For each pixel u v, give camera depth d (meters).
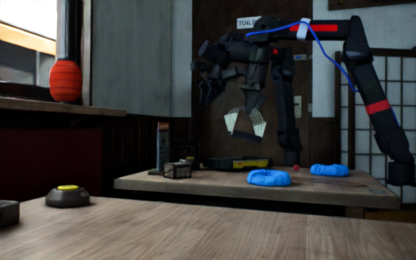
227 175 1.144
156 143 2.426
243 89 1.052
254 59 1.071
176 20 2.675
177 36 2.670
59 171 1.394
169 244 0.461
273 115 2.433
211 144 2.572
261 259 0.411
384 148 0.959
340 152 2.259
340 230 0.533
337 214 0.915
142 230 0.522
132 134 2.097
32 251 0.430
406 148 0.936
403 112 2.080
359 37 0.972
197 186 0.961
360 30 0.971
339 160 2.250
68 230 0.519
